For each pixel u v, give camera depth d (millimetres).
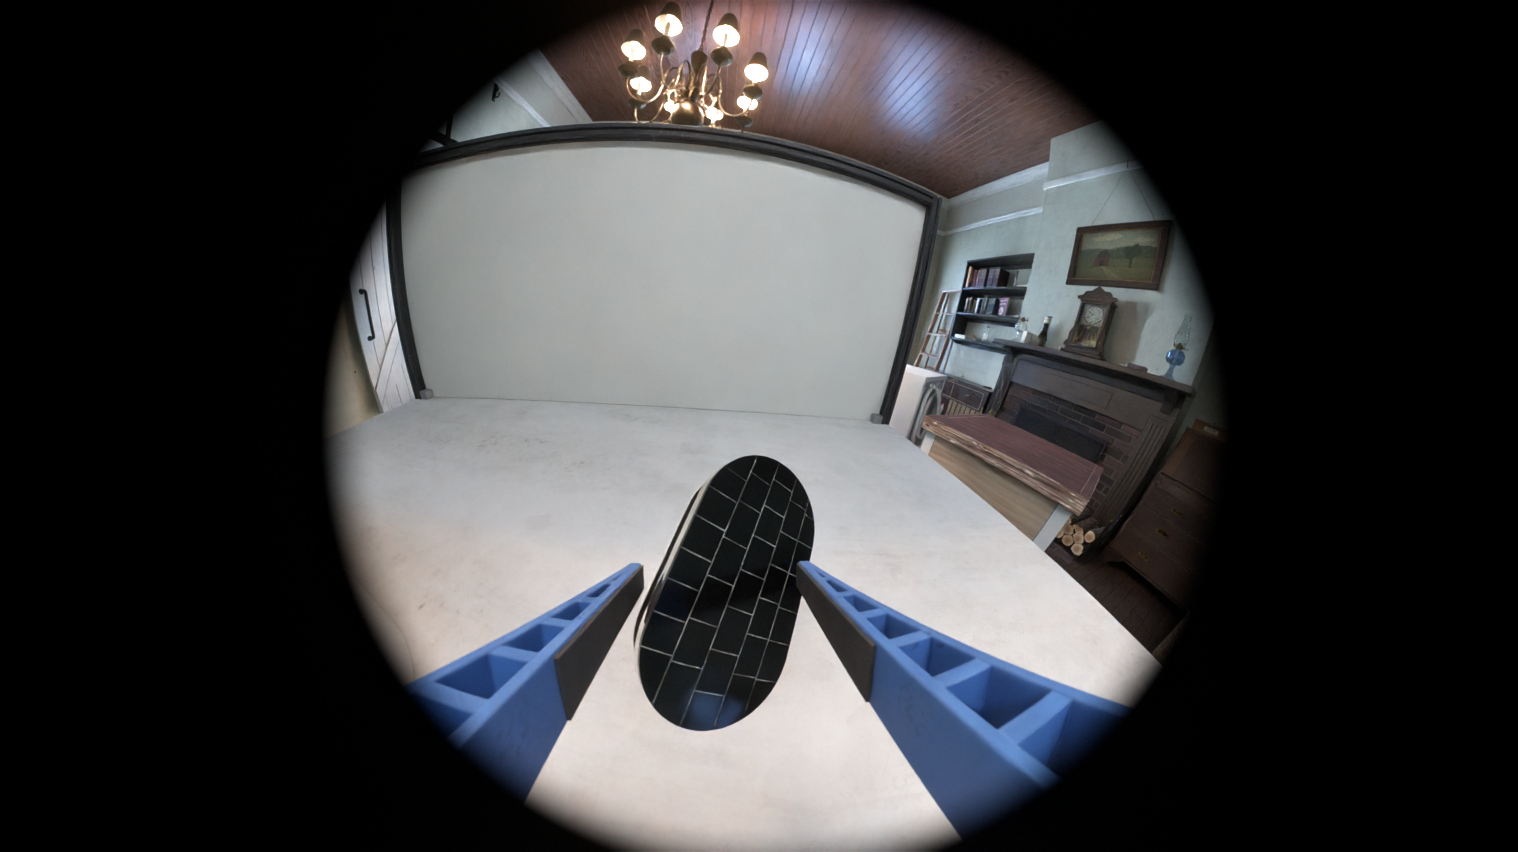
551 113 1364
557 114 1436
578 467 385
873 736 132
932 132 1774
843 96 1591
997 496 624
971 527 376
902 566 297
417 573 150
